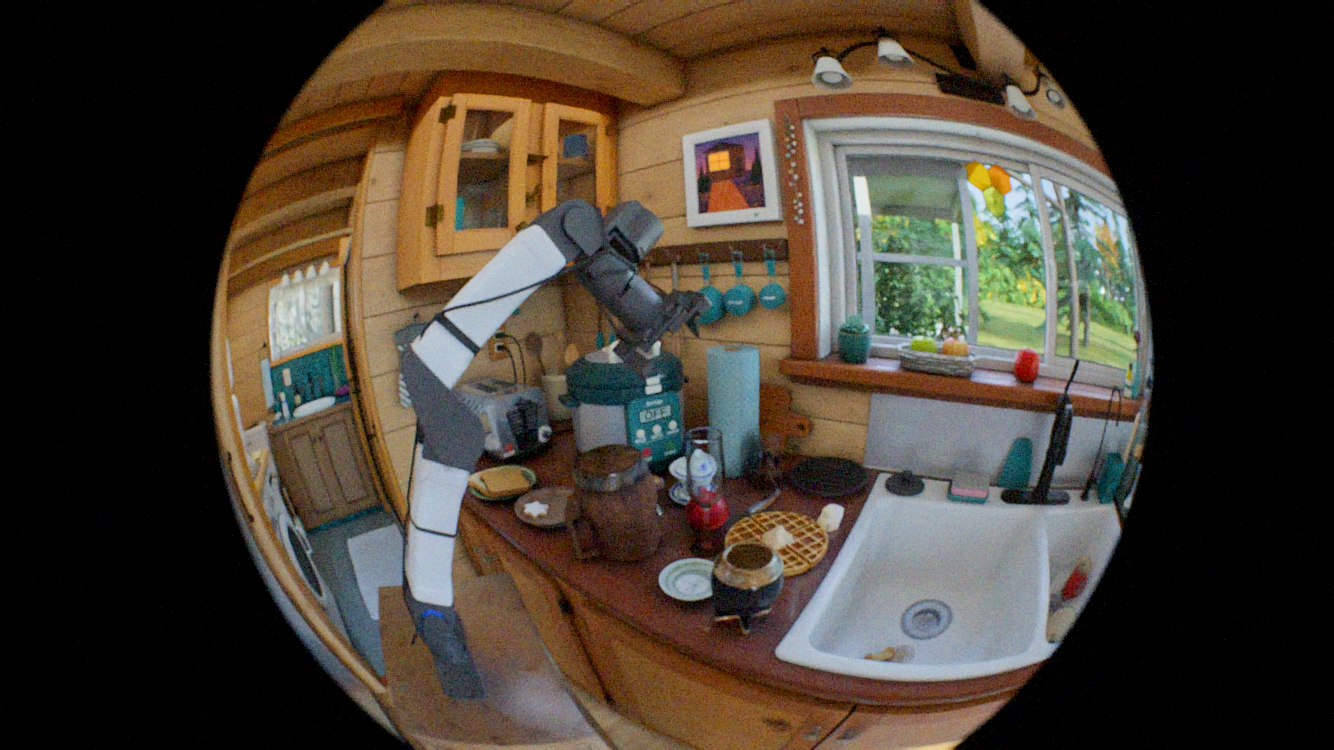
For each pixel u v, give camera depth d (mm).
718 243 973
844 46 625
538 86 830
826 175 858
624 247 471
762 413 987
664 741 750
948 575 606
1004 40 166
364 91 463
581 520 733
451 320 338
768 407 977
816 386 917
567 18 558
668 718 634
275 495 698
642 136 1051
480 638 413
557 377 1258
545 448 1054
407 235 766
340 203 1272
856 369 802
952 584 586
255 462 574
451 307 330
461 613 458
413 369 302
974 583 550
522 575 802
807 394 935
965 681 196
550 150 903
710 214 959
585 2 507
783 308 928
